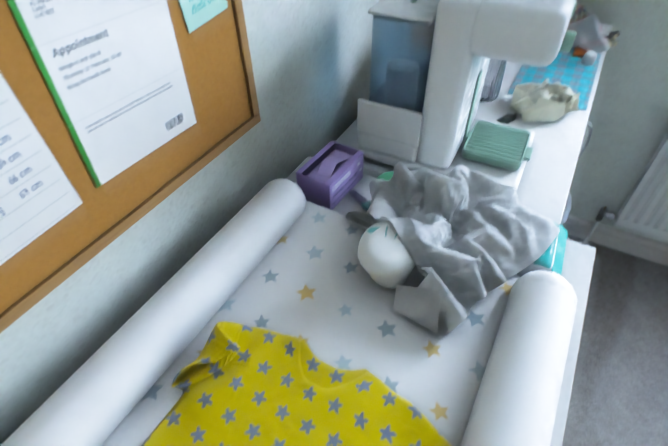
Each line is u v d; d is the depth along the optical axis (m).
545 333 0.457
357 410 0.443
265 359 0.483
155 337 0.470
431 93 0.687
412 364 0.482
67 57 0.371
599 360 1.450
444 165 0.766
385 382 0.468
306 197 0.716
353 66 0.904
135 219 0.496
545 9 0.555
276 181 0.646
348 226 0.637
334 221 0.645
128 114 0.444
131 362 0.450
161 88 0.470
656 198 1.520
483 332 0.509
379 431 0.428
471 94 0.732
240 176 0.680
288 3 0.640
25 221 0.387
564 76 1.071
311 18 0.706
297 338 0.505
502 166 0.765
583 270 0.608
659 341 1.494
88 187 0.433
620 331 1.524
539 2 0.570
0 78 0.333
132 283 0.550
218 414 0.442
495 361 0.454
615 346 1.484
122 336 0.465
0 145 0.348
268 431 0.430
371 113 0.764
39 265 0.414
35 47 0.347
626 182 1.610
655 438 1.274
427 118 0.719
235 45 0.551
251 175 0.706
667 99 1.381
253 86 0.604
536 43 0.572
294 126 0.774
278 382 0.466
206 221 0.642
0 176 0.356
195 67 0.504
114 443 0.430
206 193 0.620
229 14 0.523
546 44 0.568
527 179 0.798
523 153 0.771
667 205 1.517
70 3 0.359
